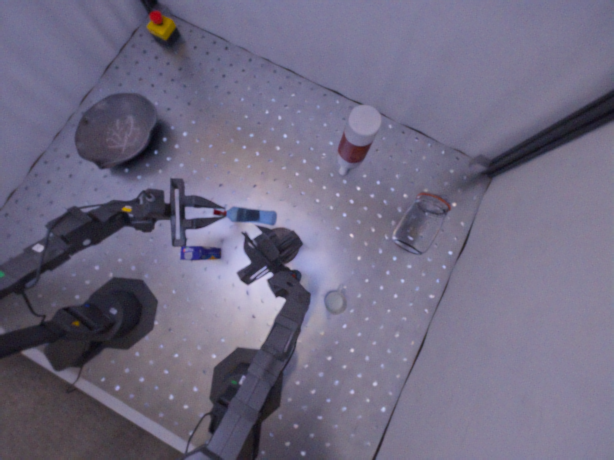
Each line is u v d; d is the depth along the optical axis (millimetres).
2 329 715
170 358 703
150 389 690
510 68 526
